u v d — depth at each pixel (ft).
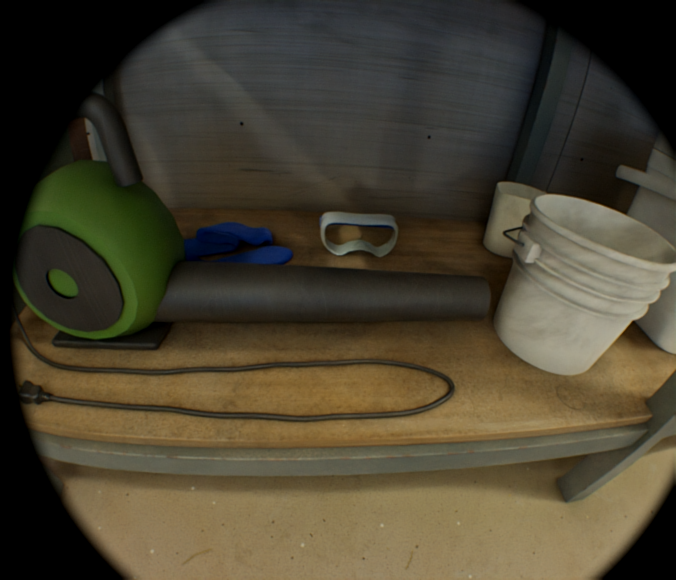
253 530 1.471
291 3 1.628
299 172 2.350
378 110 2.106
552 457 1.223
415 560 1.431
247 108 2.023
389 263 1.959
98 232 0.861
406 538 1.510
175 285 1.125
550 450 1.169
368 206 2.572
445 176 2.452
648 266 0.909
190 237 2.007
